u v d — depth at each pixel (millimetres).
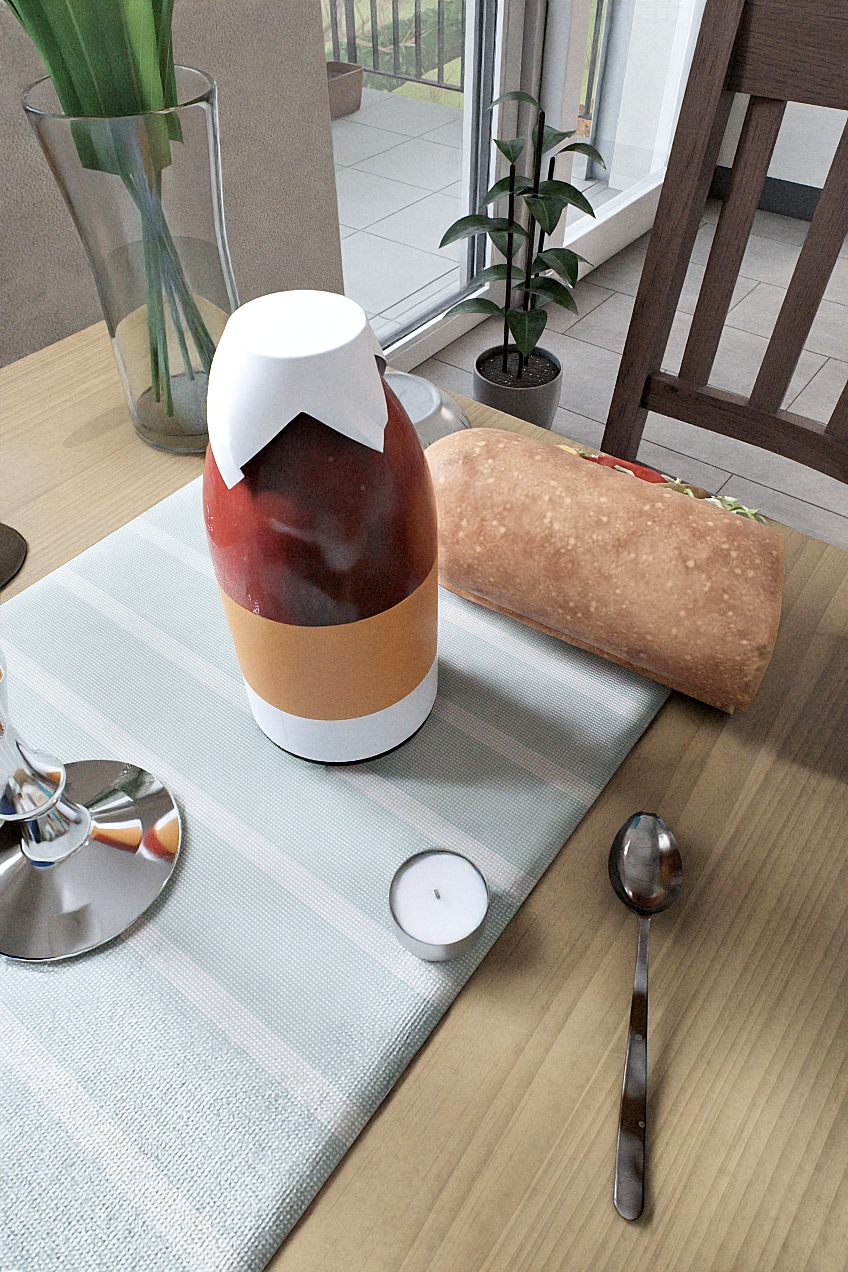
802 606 432
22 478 508
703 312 863
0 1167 263
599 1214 255
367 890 325
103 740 375
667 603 346
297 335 248
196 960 307
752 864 334
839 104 700
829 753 370
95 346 617
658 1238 251
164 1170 262
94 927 311
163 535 469
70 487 502
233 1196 257
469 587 404
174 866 330
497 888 326
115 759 368
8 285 1044
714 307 853
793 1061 284
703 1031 291
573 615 374
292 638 299
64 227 1069
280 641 302
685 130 766
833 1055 286
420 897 308
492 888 326
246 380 245
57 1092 278
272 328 251
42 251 1060
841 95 696
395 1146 268
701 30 719
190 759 368
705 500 380
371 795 355
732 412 887
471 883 311
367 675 318
